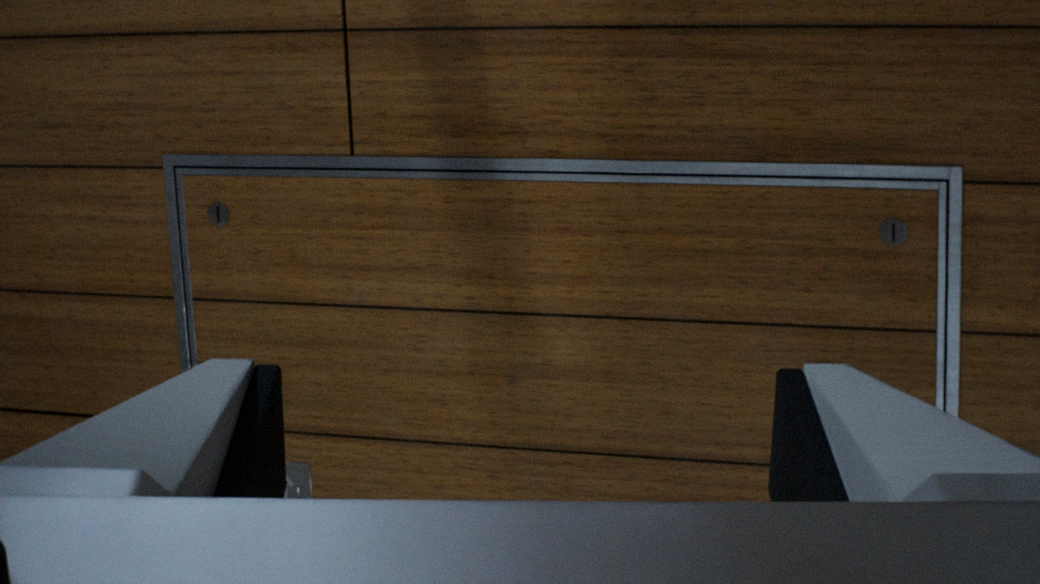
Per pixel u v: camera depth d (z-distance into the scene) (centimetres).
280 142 153.0
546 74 144.0
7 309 166.3
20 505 7.3
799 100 138.0
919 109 135.2
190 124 155.4
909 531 7.2
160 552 7.0
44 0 157.2
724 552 7.0
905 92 135.3
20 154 161.8
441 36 146.1
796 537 7.2
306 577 6.8
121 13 155.1
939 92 134.4
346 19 148.5
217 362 13.0
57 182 161.2
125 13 154.9
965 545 7.1
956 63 133.5
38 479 9.1
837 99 137.1
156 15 154.0
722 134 140.6
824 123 137.8
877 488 10.5
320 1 148.8
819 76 137.1
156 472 10.3
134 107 156.8
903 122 135.8
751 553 7.0
